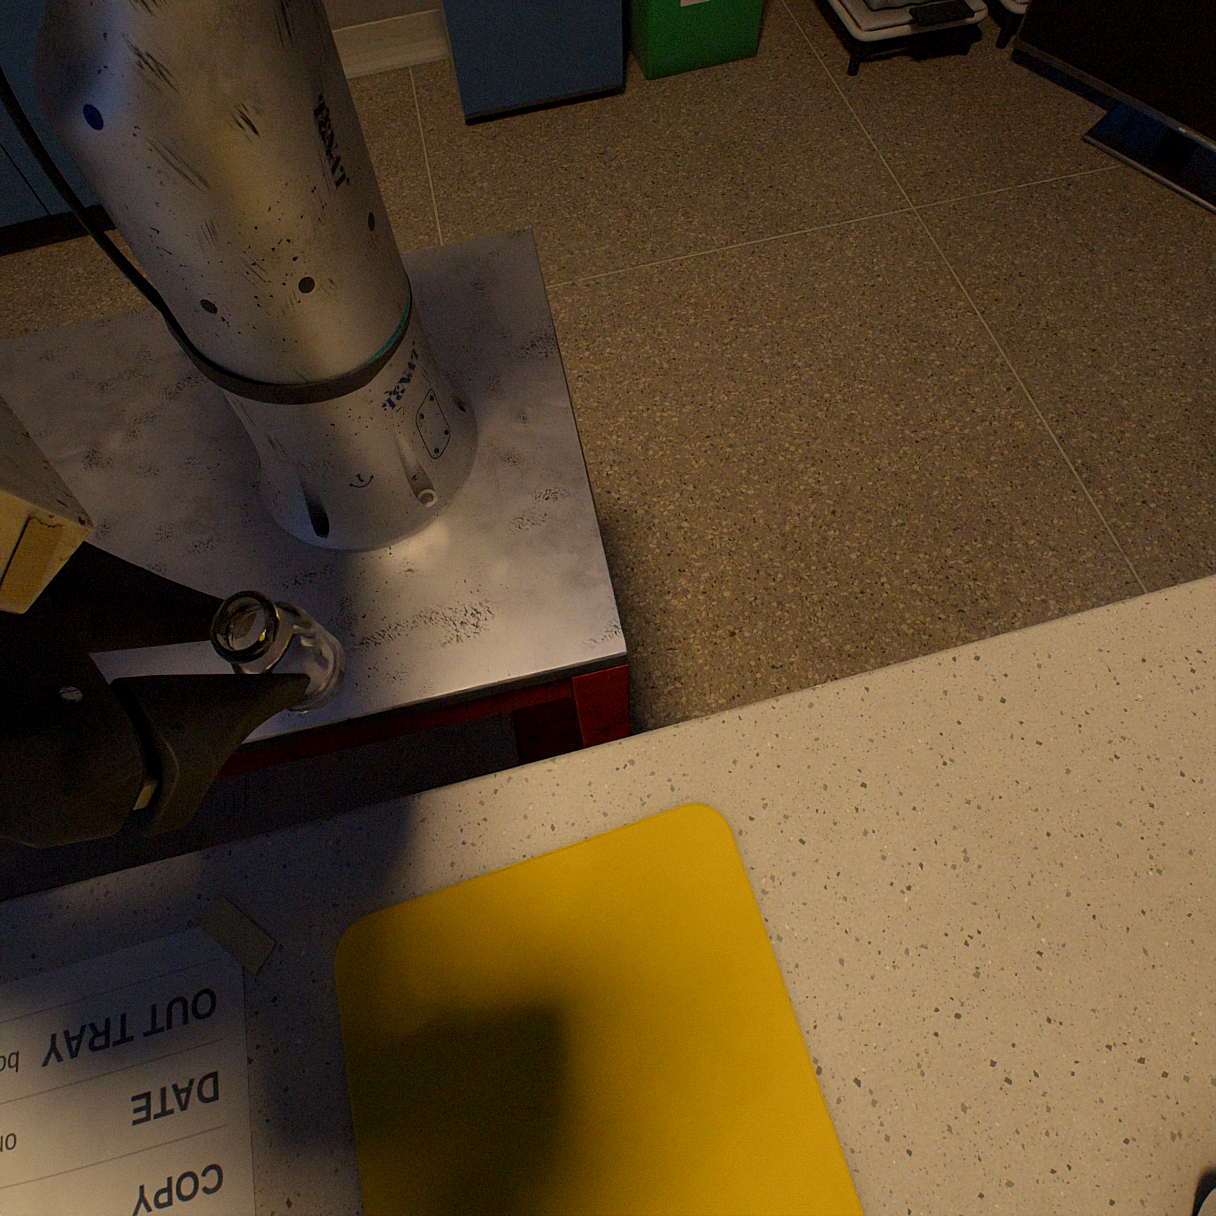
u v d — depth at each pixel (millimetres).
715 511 1385
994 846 409
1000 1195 341
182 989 395
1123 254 1627
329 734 460
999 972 382
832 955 390
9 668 190
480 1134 358
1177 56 1621
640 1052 370
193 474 524
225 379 383
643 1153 352
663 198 1767
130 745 197
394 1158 355
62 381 570
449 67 2046
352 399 407
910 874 405
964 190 1737
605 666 461
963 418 1452
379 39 2020
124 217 308
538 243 1719
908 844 412
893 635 1264
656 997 381
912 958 387
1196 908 390
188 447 535
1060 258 1629
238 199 300
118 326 592
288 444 425
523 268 598
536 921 399
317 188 319
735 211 1737
